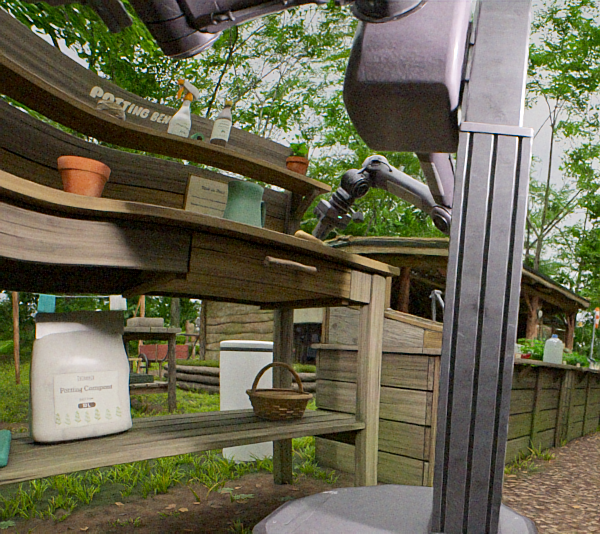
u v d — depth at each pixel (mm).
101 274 948
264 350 1917
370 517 772
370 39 466
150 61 11483
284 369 1636
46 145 716
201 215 772
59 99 646
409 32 465
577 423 3576
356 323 1856
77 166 531
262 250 972
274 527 680
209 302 8365
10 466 552
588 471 2423
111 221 621
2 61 595
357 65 487
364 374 1398
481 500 674
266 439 1095
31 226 485
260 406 1320
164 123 960
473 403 648
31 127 695
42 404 701
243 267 938
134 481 1476
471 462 666
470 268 603
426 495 930
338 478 1887
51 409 722
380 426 1844
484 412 646
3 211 455
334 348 1902
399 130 639
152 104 895
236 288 1104
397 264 6375
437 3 453
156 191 1035
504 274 606
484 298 617
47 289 796
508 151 568
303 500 824
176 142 926
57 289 825
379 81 505
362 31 461
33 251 496
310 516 746
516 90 559
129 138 817
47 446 725
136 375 3071
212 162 1126
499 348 627
